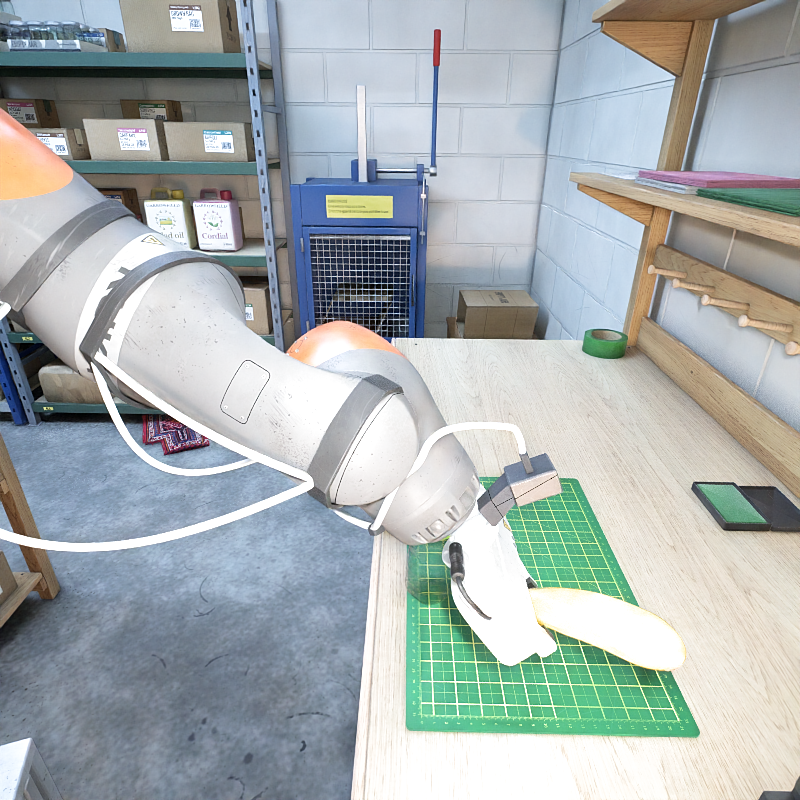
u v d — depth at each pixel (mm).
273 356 376
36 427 2895
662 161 1335
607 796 490
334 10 2475
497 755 521
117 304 375
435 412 444
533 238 2921
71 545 363
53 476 2485
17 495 1650
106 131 2295
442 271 3012
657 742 534
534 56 2541
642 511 862
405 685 587
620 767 512
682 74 1244
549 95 2613
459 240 2933
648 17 1172
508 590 431
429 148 2729
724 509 846
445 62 2559
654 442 1057
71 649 1656
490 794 490
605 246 1902
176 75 2562
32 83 2631
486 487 911
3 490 1595
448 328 2914
